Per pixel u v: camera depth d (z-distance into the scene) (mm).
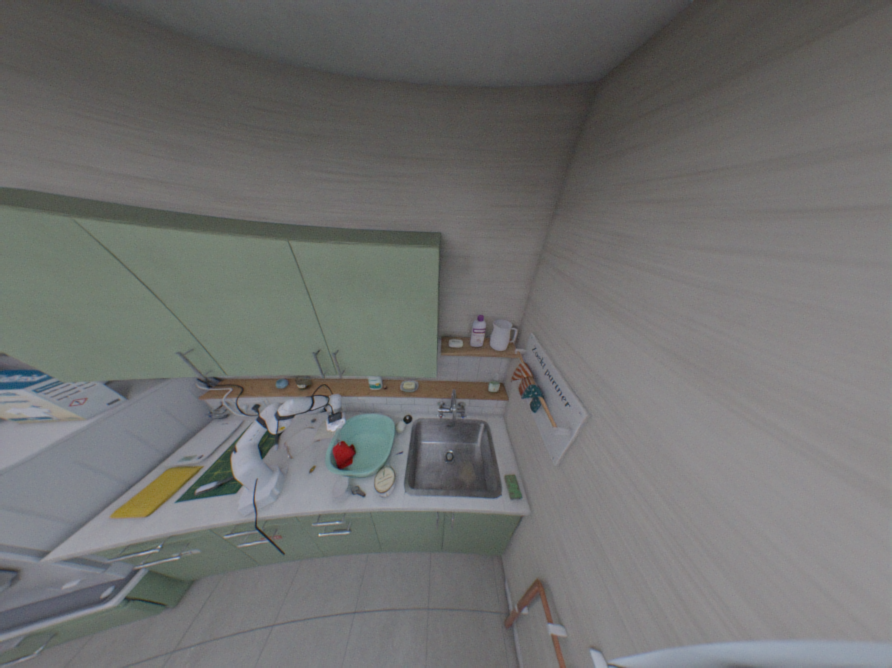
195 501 1127
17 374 1052
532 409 930
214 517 1075
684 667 591
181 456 1276
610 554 634
